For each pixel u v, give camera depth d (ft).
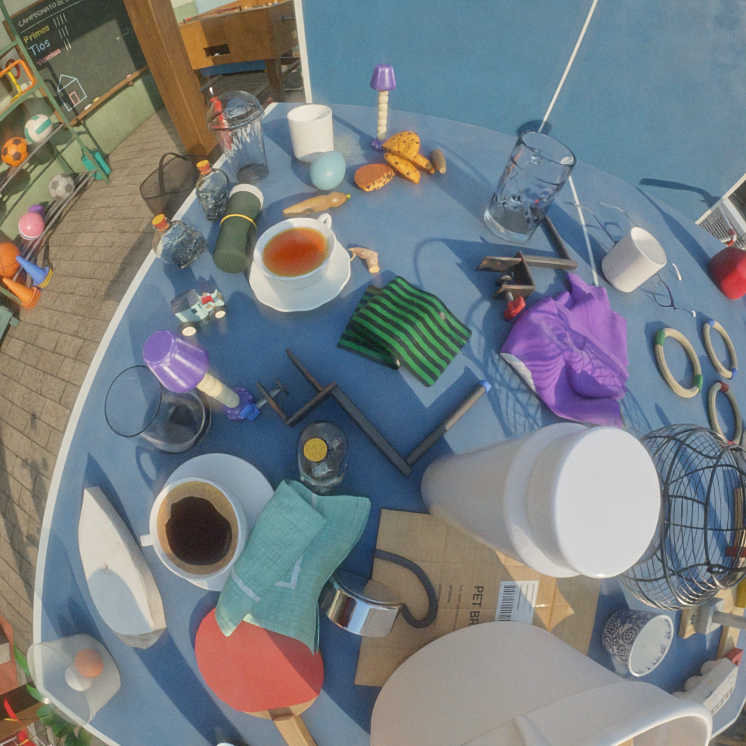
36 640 0.701
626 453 0.307
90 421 1.080
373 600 0.727
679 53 0.812
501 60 1.675
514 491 0.366
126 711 0.657
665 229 1.585
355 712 0.751
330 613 0.719
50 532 0.905
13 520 2.931
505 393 1.146
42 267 4.561
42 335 4.000
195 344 0.687
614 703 0.283
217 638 0.807
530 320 1.158
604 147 2.050
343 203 1.472
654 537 0.934
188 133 3.198
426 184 1.541
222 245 1.165
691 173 1.739
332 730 0.718
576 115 1.887
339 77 2.174
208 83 3.196
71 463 1.015
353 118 1.808
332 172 1.362
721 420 1.103
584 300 1.214
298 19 1.610
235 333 1.217
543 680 0.451
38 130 3.027
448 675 0.599
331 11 1.527
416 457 1.022
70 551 0.889
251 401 1.092
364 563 0.946
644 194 1.718
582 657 0.540
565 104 1.835
